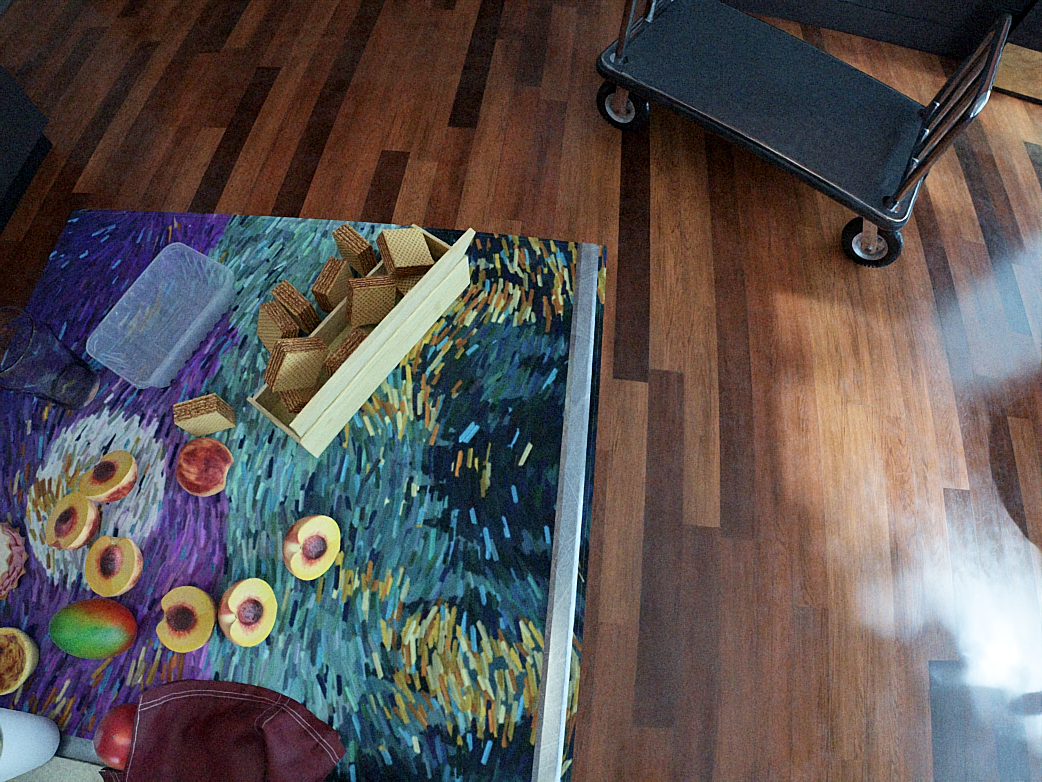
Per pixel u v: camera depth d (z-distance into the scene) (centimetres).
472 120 191.2
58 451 62.9
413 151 184.7
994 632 138.1
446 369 69.7
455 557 61.9
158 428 64.8
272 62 199.6
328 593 59.6
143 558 59.3
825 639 136.2
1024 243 189.9
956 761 125.9
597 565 140.4
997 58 120.6
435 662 57.8
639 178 185.5
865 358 166.1
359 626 58.6
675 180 186.2
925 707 130.6
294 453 64.9
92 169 177.6
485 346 71.0
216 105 190.3
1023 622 139.3
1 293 158.3
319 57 201.2
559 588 61.0
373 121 189.2
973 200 195.6
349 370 56.1
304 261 74.2
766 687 131.5
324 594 59.5
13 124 157.9
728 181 187.8
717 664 133.1
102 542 56.4
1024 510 151.3
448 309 72.6
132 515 60.9
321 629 58.2
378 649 57.9
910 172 148.3
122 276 72.2
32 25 206.4
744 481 150.1
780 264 176.5
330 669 56.8
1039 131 216.0
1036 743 127.8
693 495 148.1
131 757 47.5
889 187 154.4
